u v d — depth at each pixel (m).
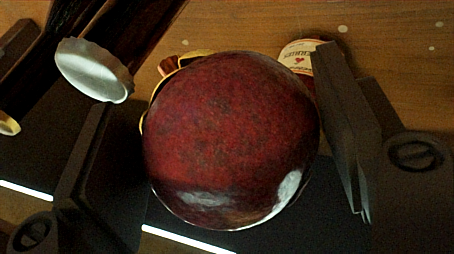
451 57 0.342
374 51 0.369
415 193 0.063
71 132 0.638
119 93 0.137
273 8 0.372
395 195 0.064
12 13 0.563
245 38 0.420
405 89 0.393
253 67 0.103
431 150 0.071
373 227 0.060
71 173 0.091
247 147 0.094
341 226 0.482
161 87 0.127
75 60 0.130
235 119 0.094
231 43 0.435
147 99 0.623
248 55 0.109
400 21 0.332
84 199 0.087
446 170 0.064
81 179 0.090
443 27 0.321
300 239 0.488
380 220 0.061
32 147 0.577
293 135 0.100
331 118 0.089
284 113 0.099
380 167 0.069
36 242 0.081
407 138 0.073
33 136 0.576
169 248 0.240
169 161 0.099
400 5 0.319
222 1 0.389
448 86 0.369
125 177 0.108
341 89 0.085
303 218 0.505
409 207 0.061
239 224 0.108
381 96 0.091
